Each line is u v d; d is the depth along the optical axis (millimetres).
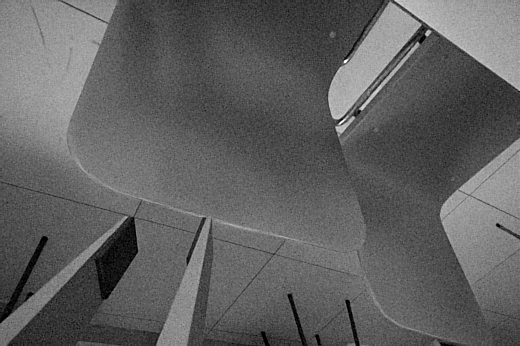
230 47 629
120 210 1419
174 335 80
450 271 859
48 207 1354
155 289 1753
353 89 1256
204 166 434
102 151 369
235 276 1793
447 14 374
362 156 855
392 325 2379
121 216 1438
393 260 733
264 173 484
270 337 2218
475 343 734
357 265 1902
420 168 920
